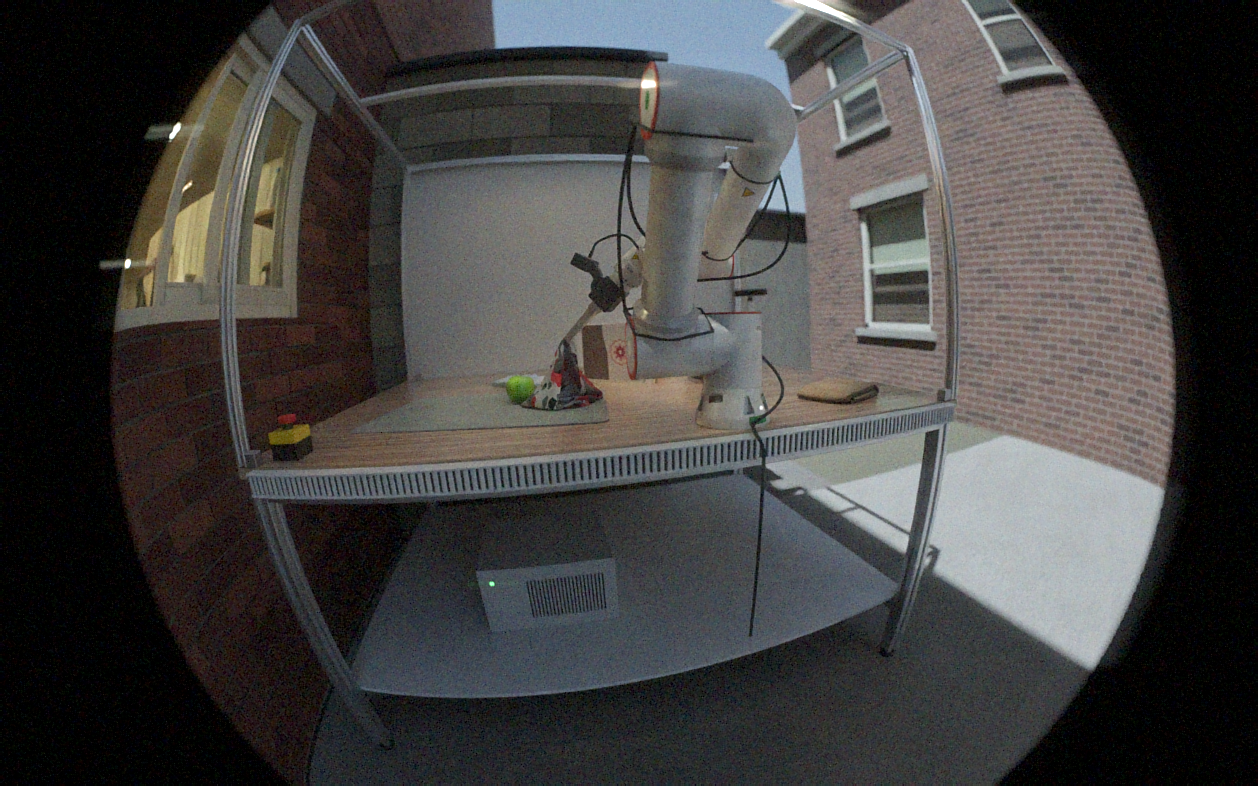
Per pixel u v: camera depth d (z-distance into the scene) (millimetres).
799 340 6659
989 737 486
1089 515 1297
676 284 647
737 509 1750
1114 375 1667
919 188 3694
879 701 845
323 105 1001
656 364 733
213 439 617
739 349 751
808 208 5858
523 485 631
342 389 1451
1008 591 1104
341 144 1254
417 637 929
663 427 801
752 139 504
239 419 522
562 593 1031
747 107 465
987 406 3220
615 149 1930
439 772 650
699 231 602
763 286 6380
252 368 826
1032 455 2390
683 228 586
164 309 412
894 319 4743
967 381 3470
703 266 859
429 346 1774
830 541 1402
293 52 629
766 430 754
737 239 772
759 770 707
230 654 416
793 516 1636
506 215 1775
